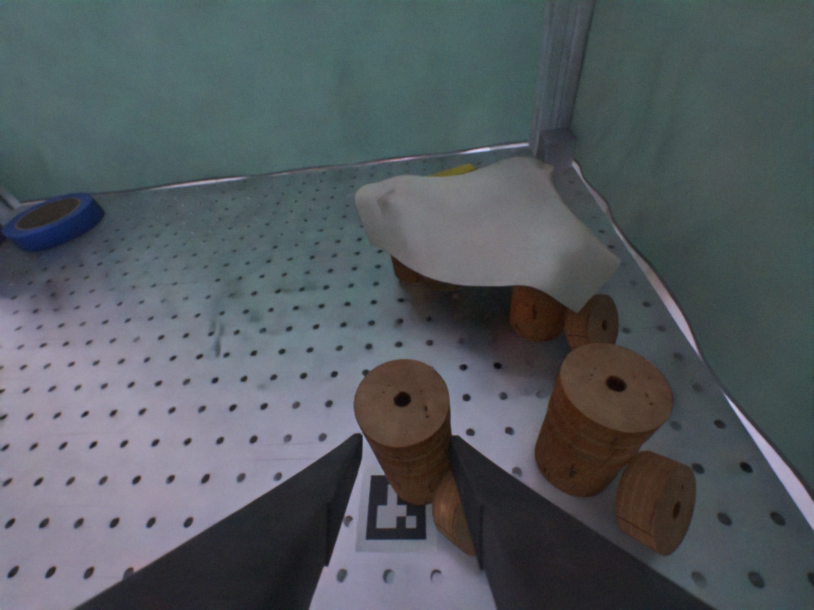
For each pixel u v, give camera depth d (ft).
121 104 1.580
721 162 0.743
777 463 1.820
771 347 0.633
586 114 1.351
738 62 0.681
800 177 0.574
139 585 0.208
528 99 1.539
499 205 0.878
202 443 0.825
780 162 0.614
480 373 0.858
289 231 1.408
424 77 1.467
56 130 1.658
